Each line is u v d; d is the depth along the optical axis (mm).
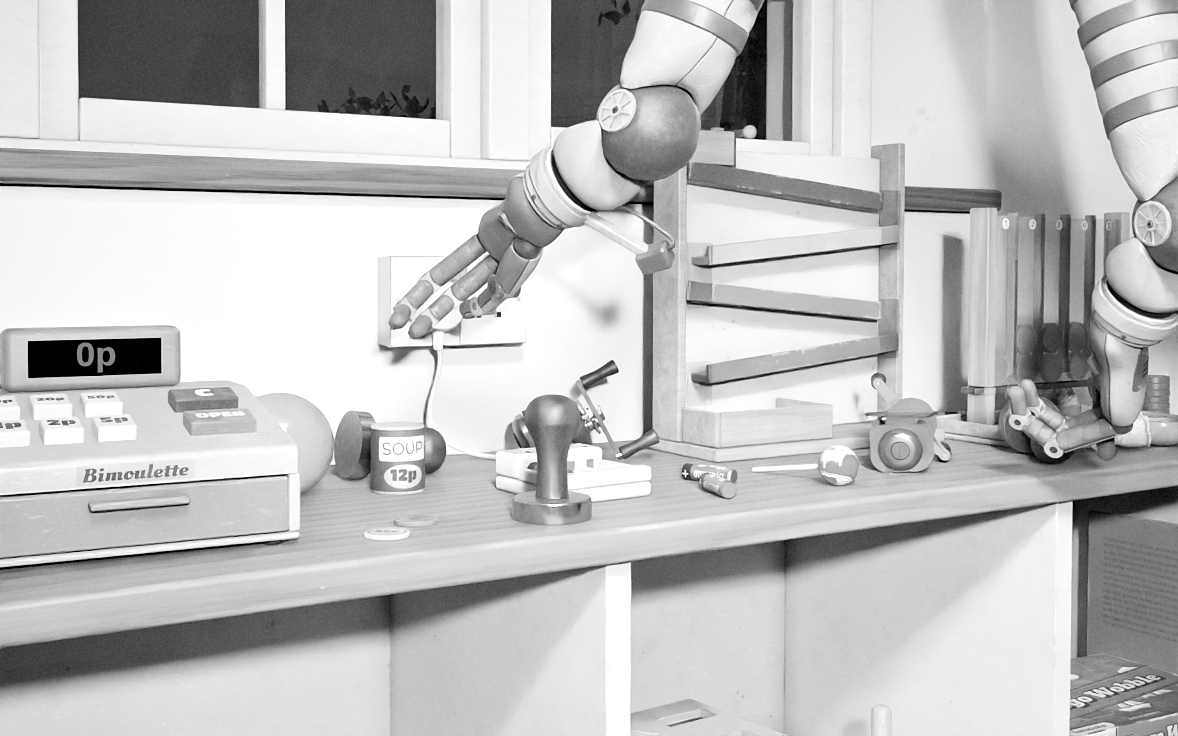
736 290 1374
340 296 1302
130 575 829
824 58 1914
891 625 1427
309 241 1284
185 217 1222
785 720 1570
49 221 1161
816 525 1076
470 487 1151
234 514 893
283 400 1077
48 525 838
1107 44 1024
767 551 1553
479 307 1166
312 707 1269
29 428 890
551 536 951
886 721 1276
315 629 1268
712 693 1517
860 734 1468
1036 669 1271
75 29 1386
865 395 1513
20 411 917
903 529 1410
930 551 1380
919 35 1863
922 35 1859
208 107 1461
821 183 1429
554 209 1046
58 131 1380
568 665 1036
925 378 1717
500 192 1362
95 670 1165
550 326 1426
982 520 1323
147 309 1207
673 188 1344
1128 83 1012
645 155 1000
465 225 1370
